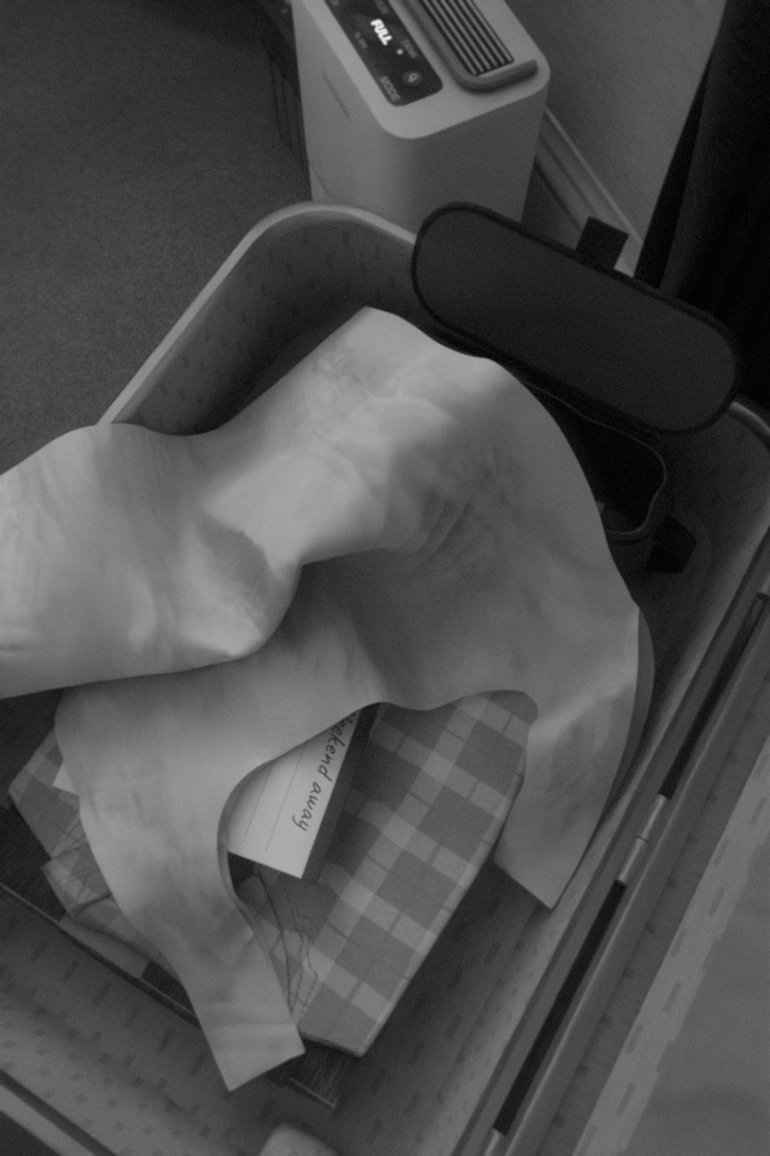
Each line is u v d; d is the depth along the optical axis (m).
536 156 1.053
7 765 0.561
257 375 0.641
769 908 0.368
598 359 0.499
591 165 0.997
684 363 0.476
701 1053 0.353
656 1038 0.379
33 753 0.564
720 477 0.568
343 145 0.939
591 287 0.475
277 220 0.549
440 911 0.488
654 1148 0.344
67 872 0.504
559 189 1.037
